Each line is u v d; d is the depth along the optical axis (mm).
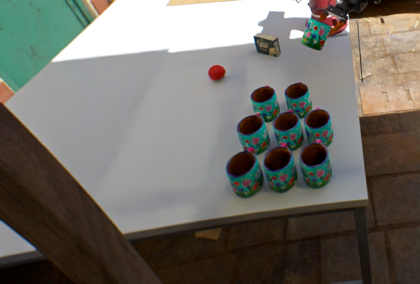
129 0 2099
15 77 2129
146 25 1857
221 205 1017
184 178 1100
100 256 658
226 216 992
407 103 2316
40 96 1474
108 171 1153
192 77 1484
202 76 1484
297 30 1711
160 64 1577
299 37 1660
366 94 2412
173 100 1382
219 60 1564
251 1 1991
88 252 638
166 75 1510
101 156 1203
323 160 1067
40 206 557
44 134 1309
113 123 1316
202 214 1004
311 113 1132
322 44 1264
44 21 2349
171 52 1644
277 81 1416
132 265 739
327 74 1425
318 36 1242
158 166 1145
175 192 1066
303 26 1736
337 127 1198
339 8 1331
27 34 2229
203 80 1462
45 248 614
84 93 1464
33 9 2290
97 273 675
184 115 1312
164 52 1649
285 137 1087
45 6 2373
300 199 1006
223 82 1441
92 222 643
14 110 1423
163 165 1146
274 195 1023
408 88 2428
